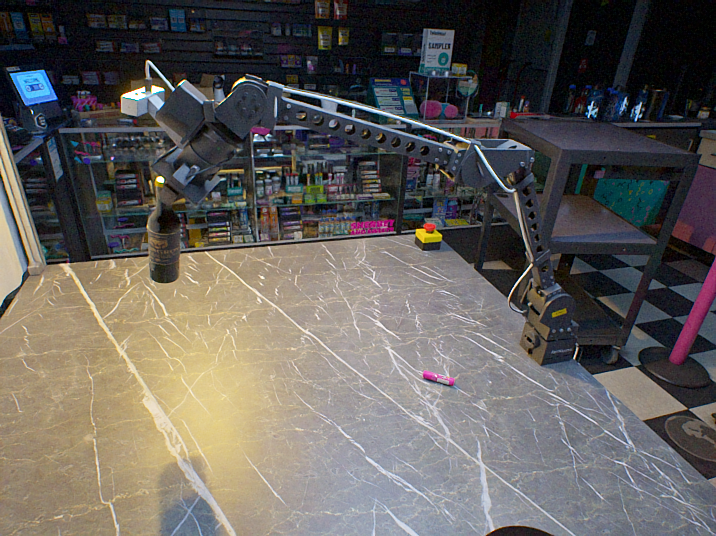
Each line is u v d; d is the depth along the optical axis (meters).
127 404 0.882
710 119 3.384
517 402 0.938
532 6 5.586
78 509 0.690
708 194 3.268
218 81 2.456
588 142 1.867
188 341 1.063
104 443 0.799
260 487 0.738
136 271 1.343
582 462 0.812
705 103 5.237
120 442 0.803
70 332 1.072
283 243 2.689
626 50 4.452
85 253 2.368
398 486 0.752
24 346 1.019
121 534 0.660
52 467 0.751
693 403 2.050
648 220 3.521
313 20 3.732
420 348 1.082
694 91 4.838
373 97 2.684
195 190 0.733
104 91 3.542
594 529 0.701
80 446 0.791
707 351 2.406
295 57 3.733
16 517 0.674
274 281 1.330
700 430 1.907
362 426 0.862
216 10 3.501
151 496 0.715
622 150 1.764
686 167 1.758
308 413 0.884
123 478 0.740
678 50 4.557
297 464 0.780
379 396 0.934
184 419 0.856
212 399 0.905
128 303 1.192
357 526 0.688
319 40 3.784
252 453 0.796
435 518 0.705
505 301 1.292
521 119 2.277
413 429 0.861
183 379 0.951
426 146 0.807
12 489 0.713
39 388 0.908
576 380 1.007
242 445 0.810
